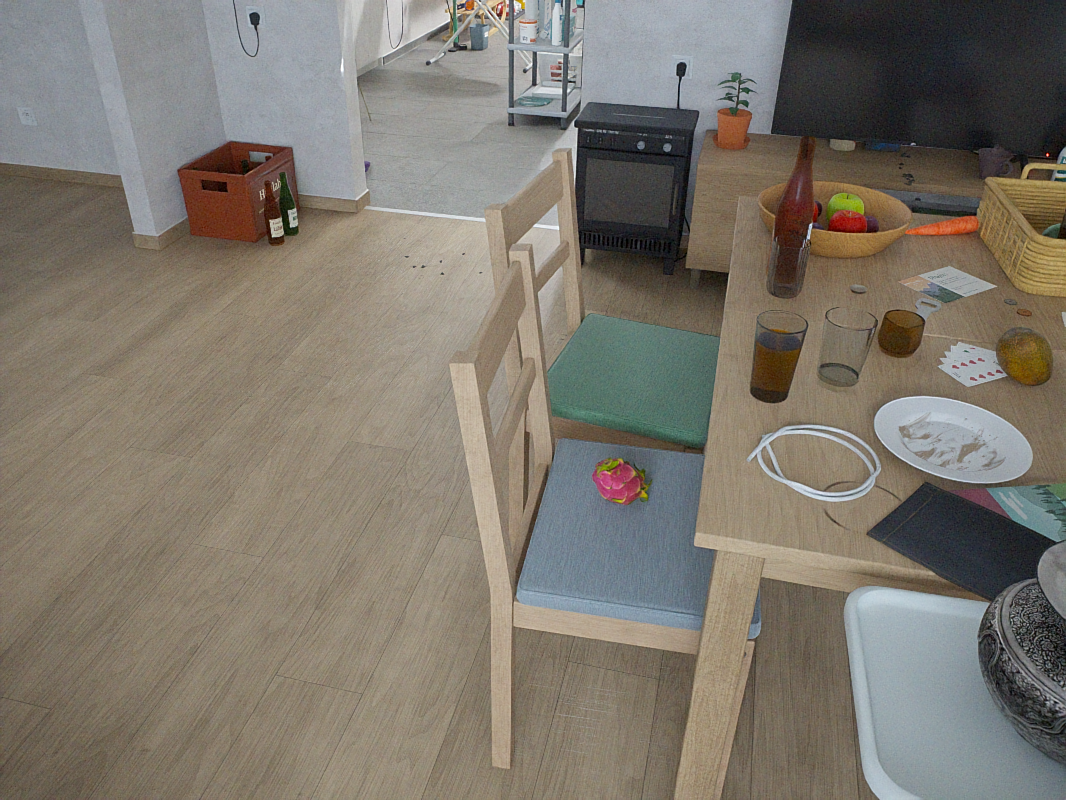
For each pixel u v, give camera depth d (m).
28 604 1.923
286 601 1.944
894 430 1.199
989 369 1.363
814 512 1.074
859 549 1.019
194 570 2.020
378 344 2.923
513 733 1.587
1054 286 1.584
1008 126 2.933
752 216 1.910
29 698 1.717
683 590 1.347
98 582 1.983
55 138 4.102
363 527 2.154
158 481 2.292
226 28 3.621
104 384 2.685
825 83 2.996
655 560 1.402
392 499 2.246
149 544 2.090
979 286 1.627
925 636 0.923
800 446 1.190
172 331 2.974
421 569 2.035
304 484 2.292
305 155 3.842
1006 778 0.785
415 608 1.932
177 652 1.818
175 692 1.734
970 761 0.799
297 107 3.731
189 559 2.050
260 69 3.680
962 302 1.571
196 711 1.698
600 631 1.376
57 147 4.126
